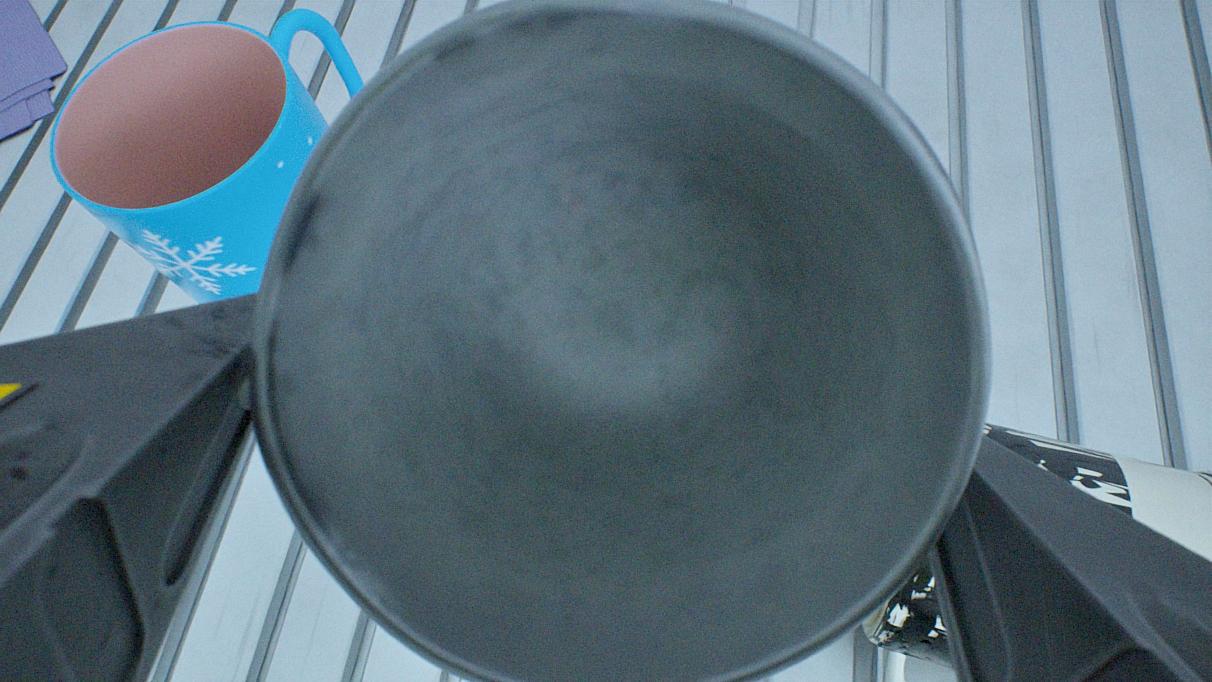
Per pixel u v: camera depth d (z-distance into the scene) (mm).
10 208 452
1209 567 91
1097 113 406
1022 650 89
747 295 147
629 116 124
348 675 329
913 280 98
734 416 144
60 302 419
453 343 139
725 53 91
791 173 116
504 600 109
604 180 144
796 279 135
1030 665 87
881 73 447
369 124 88
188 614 350
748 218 140
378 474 108
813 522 111
